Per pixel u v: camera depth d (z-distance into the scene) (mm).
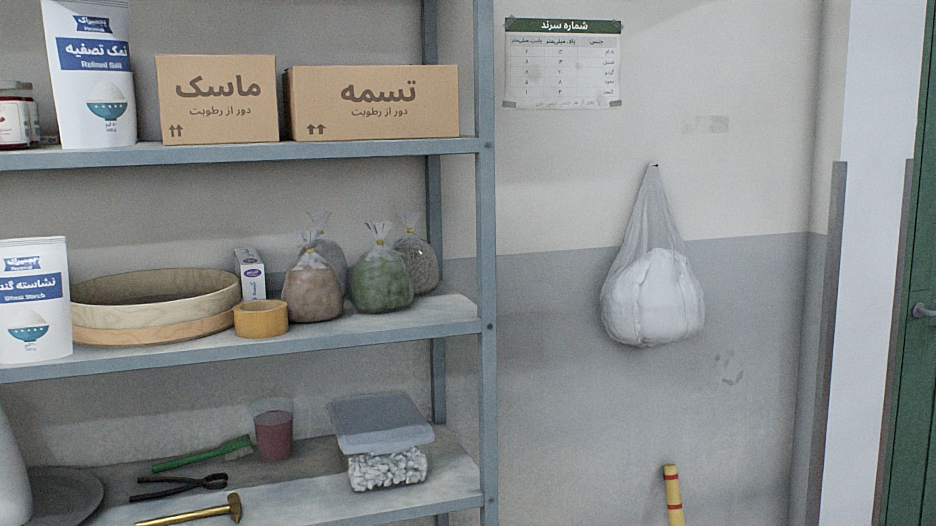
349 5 1684
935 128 2245
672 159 1997
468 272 1881
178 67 1299
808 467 2238
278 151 1308
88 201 1596
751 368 2196
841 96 2015
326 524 1457
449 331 1462
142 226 1637
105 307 1318
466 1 1761
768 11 2005
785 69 2052
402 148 1372
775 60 2038
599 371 2044
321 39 1680
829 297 2109
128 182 1613
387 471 1638
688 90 1975
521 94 1840
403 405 1726
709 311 2117
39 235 1579
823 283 2129
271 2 1635
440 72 1401
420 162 1796
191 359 1326
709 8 1951
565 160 1906
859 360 2184
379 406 1722
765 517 2314
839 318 2133
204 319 1382
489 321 1481
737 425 2218
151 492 1573
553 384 2009
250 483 1607
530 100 1849
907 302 2333
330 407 1723
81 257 1611
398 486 1585
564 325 1988
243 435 1737
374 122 1383
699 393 2156
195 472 1658
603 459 2098
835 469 2231
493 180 1432
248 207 1697
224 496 1553
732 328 2151
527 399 1994
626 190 1972
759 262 2138
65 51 1243
